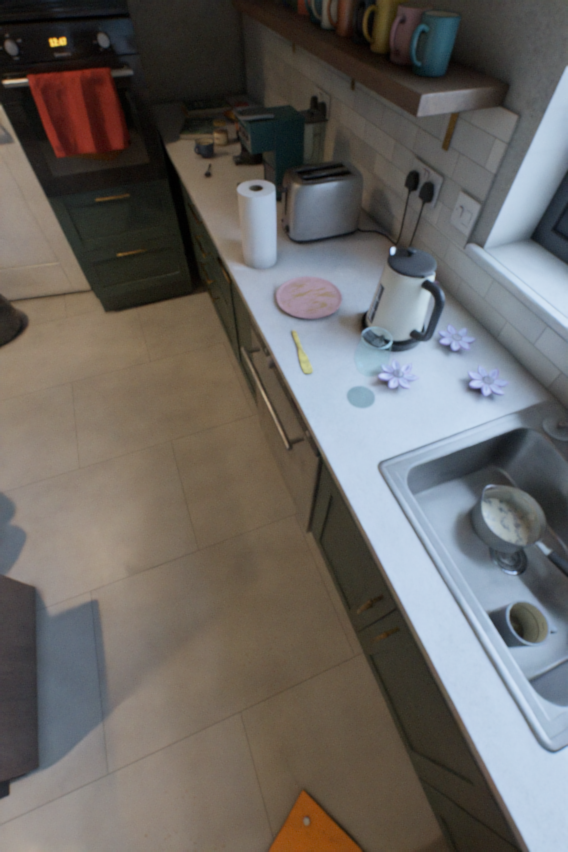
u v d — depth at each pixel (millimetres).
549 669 757
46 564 1572
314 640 1426
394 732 1272
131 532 1654
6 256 2317
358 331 1076
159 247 2228
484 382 934
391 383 934
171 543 1629
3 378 2153
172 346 2314
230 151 1783
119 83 1598
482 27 839
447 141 1010
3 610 1287
